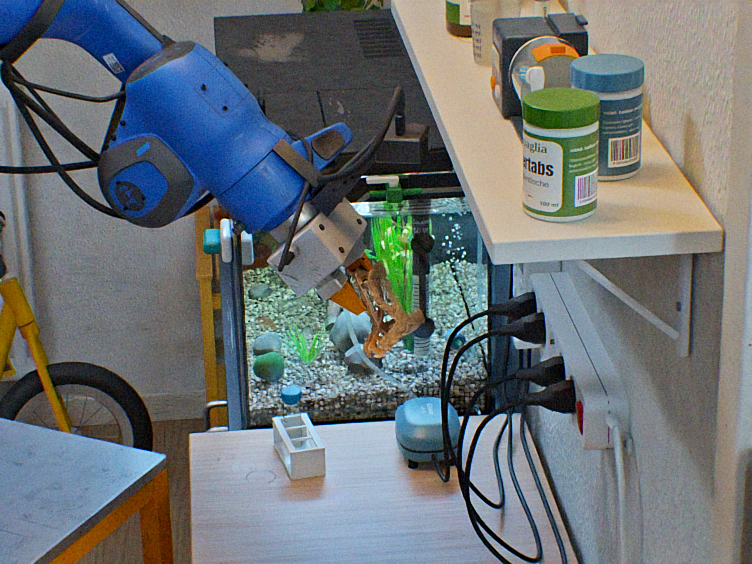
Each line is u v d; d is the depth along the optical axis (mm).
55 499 2112
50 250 3865
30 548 2018
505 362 2283
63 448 2222
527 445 2238
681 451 1583
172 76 1734
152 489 2188
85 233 3858
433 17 1944
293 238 1761
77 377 3565
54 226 3846
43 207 3829
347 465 2204
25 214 3719
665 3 1551
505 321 2519
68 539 2046
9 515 2083
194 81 1735
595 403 1775
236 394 2425
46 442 2237
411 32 1896
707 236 1398
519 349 2260
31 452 2215
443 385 2058
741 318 1333
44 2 1776
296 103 2356
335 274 1773
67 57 3719
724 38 1381
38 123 3763
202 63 1744
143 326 3945
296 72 2478
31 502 2108
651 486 1704
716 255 1437
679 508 1602
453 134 1606
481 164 1536
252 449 2245
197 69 1739
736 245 1335
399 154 1728
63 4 1805
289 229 1772
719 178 1416
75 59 3722
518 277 2127
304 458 2168
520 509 2103
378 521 2086
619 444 1752
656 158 1539
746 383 1347
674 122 1543
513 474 2164
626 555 1763
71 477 2158
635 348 1736
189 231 3876
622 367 1798
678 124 1530
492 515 2092
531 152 1405
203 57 1749
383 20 2696
